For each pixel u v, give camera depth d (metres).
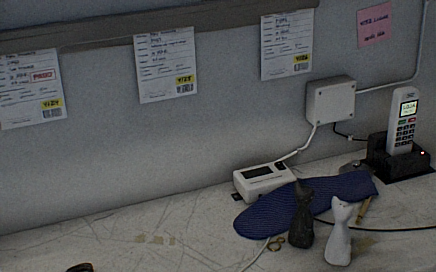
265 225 1.071
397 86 1.271
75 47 0.981
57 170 1.069
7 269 1.001
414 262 0.983
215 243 1.043
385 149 1.234
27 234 1.082
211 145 1.164
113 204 1.141
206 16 1.026
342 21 1.153
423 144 1.371
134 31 0.991
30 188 1.065
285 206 1.114
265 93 1.159
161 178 1.155
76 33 0.958
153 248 1.036
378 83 1.249
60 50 0.974
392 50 1.225
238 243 1.041
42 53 0.964
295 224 1.011
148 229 1.083
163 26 1.006
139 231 1.079
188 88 1.085
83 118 1.045
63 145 1.053
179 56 1.052
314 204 1.124
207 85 1.106
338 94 1.172
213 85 1.110
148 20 0.992
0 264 1.013
